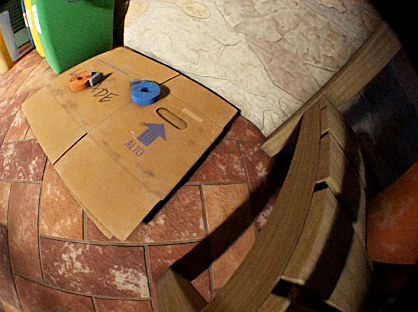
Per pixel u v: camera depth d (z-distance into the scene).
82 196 0.254
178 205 0.344
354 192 0.115
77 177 0.265
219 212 0.358
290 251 0.090
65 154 0.275
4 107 0.292
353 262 0.075
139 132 0.338
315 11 0.115
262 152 0.469
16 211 0.218
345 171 0.121
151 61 0.467
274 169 0.455
